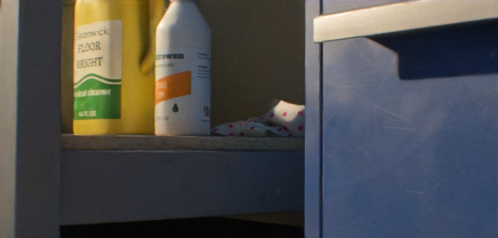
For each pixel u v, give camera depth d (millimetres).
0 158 772
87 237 2014
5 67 769
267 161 939
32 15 756
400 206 705
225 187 901
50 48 767
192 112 941
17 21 751
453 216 662
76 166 791
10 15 764
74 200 788
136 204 831
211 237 1616
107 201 810
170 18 952
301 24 1436
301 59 1433
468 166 652
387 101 720
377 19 687
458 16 623
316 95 791
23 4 751
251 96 1538
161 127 947
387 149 719
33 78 755
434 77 681
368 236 733
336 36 724
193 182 875
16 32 752
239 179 913
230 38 1594
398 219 706
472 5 613
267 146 986
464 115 657
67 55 1243
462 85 659
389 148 717
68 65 1245
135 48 1034
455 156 662
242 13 1567
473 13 612
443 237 669
